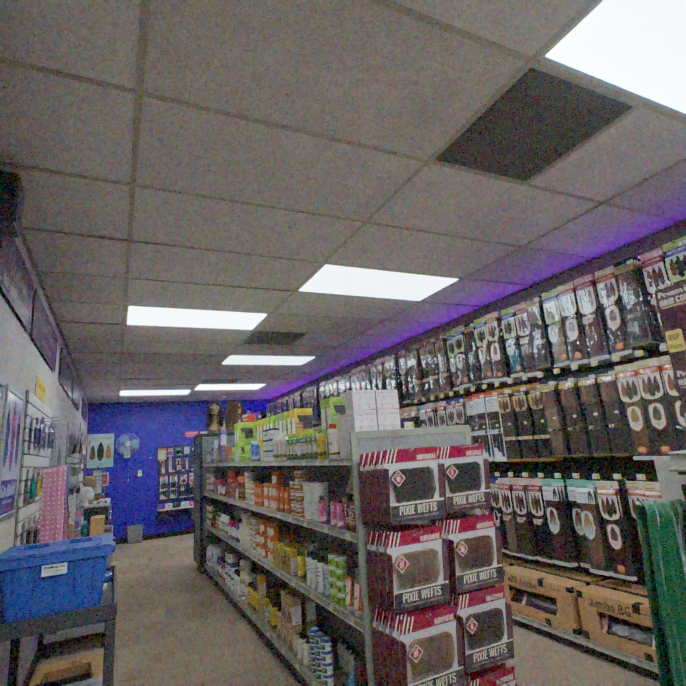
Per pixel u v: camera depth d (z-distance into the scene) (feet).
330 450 8.791
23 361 8.976
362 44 4.925
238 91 5.432
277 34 4.732
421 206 8.392
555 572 11.889
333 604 8.359
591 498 10.827
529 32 4.930
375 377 19.982
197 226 8.508
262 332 16.163
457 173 7.446
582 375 11.301
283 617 10.850
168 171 6.822
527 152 7.060
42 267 9.714
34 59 4.808
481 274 12.089
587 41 5.100
